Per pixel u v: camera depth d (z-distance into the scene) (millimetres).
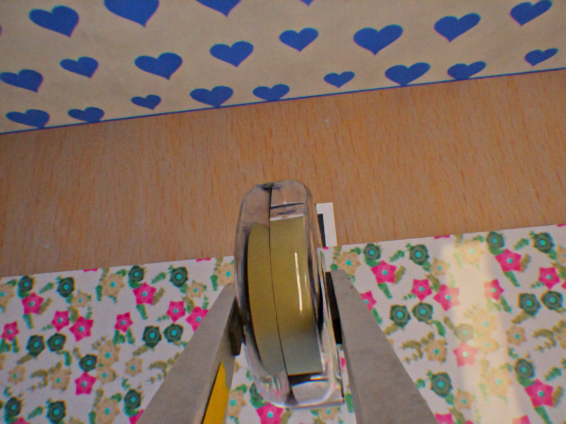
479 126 516
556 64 519
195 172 530
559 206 478
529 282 454
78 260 509
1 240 526
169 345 467
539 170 493
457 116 523
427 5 418
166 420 88
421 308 455
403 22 438
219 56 465
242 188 518
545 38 474
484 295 454
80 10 393
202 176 528
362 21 432
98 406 453
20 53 438
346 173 513
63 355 473
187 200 520
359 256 478
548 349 432
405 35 455
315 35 446
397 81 529
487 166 500
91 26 412
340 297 134
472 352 438
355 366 97
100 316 483
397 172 507
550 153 498
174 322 474
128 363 465
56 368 470
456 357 438
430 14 430
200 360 109
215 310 137
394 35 454
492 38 468
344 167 515
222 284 482
